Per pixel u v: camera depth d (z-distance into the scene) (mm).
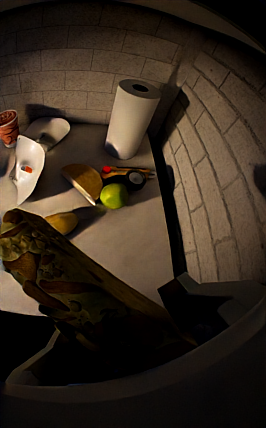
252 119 220
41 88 391
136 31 258
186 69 375
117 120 397
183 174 479
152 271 401
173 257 524
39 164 376
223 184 320
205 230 379
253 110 212
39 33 218
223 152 313
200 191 402
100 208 439
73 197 435
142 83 356
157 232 448
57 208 412
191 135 427
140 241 427
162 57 335
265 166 211
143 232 439
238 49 183
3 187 396
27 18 157
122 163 517
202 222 392
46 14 167
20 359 740
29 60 288
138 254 412
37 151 390
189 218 449
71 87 413
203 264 375
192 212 436
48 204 411
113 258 394
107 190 398
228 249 299
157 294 379
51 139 496
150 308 65
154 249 426
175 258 511
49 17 179
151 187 504
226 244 306
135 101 329
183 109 451
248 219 253
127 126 400
